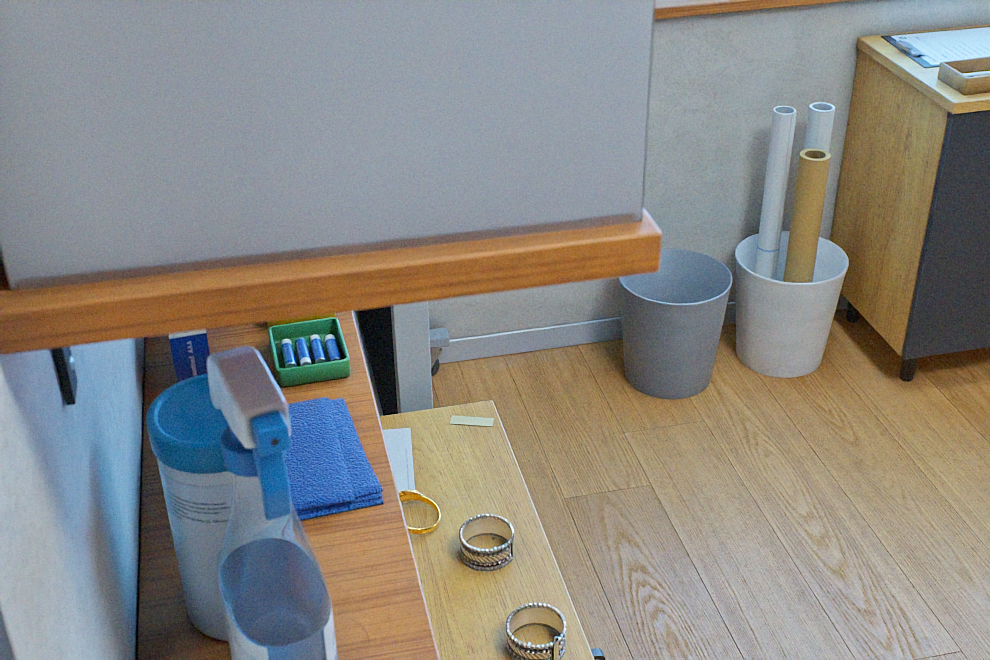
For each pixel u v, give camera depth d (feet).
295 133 1.720
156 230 1.753
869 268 10.411
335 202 1.787
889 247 10.041
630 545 8.794
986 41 9.871
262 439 1.980
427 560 4.886
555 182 1.843
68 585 2.062
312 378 3.618
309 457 3.272
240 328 3.899
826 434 9.868
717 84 10.015
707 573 8.543
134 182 1.709
